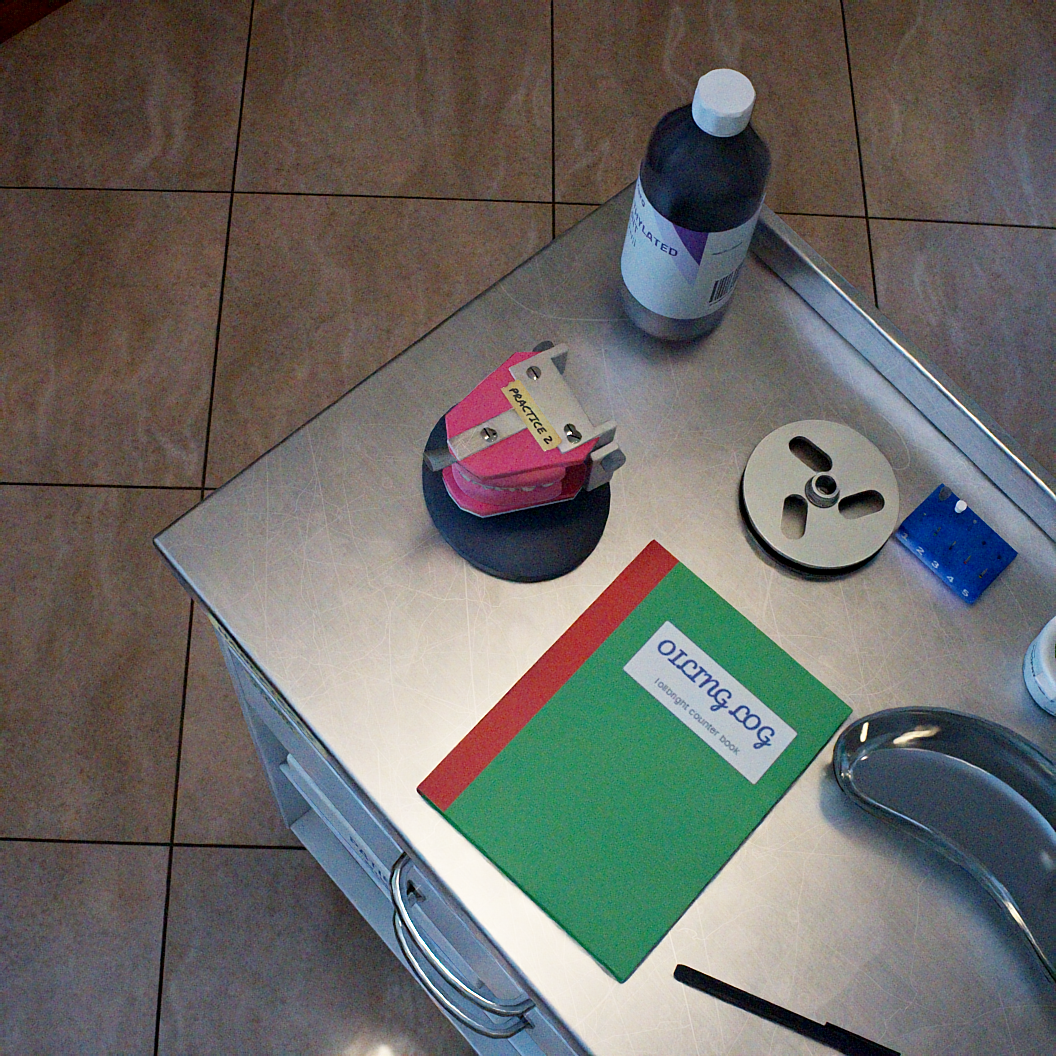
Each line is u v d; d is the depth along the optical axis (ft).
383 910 4.988
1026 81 6.925
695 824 2.801
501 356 3.194
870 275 6.455
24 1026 5.107
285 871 5.364
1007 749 2.844
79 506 5.852
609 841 2.781
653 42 6.876
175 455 5.955
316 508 3.039
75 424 5.983
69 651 5.627
